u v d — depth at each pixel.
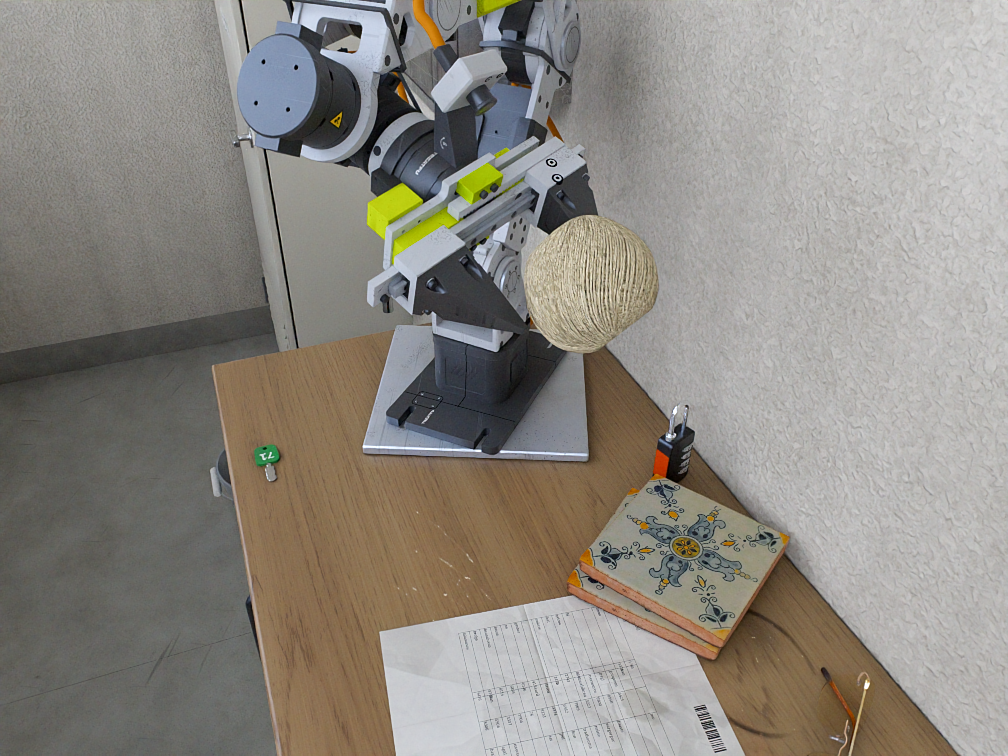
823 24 0.559
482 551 0.725
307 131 0.499
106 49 1.966
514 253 0.809
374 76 0.526
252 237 2.357
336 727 0.590
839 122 0.564
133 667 1.592
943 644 0.573
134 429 2.170
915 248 0.525
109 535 1.867
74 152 2.065
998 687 0.535
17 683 1.562
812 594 0.689
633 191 0.852
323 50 0.538
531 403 0.878
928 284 0.521
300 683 0.618
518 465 0.816
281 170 1.691
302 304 1.879
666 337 0.850
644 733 0.587
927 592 0.577
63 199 2.117
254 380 0.928
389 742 0.581
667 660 0.636
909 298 0.538
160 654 1.616
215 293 2.410
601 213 0.932
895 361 0.560
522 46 0.739
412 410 0.862
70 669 1.587
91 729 1.488
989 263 0.477
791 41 0.591
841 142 0.566
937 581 0.566
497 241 0.771
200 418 2.209
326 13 0.536
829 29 0.555
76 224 2.162
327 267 1.851
